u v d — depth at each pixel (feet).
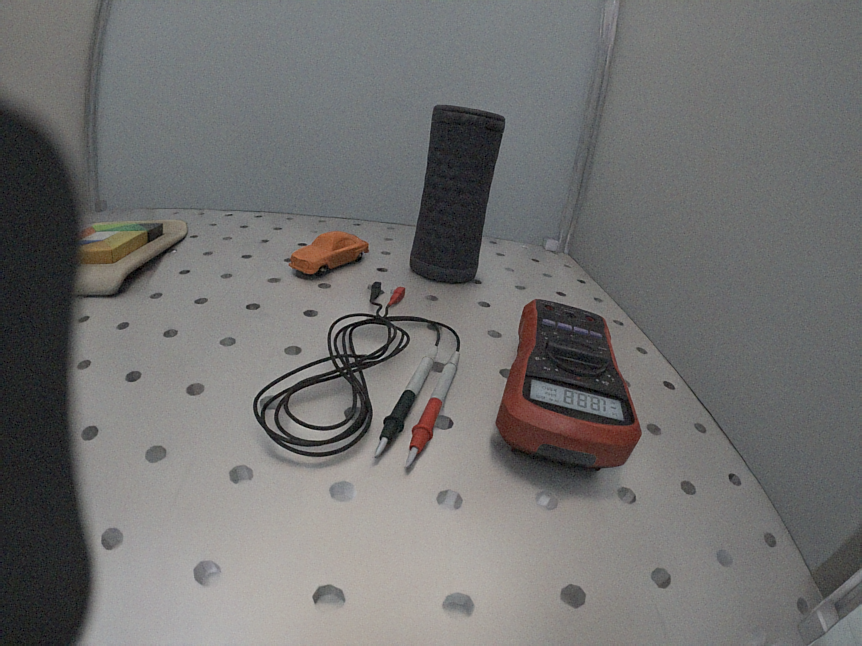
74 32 0.953
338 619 0.369
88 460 0.451
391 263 1.392
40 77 0.879
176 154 1.605
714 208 0.872
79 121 1.315
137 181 1.644
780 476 0.556
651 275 1.190
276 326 0.917
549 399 0.624
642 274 1.246
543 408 0.591
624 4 1.207
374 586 0.419
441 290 1.247
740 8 0.575
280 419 0.654
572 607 0.441
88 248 0.924
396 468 0.606
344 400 0.730
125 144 1.528
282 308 0.998
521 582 0.445
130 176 1.624
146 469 0.483
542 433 0.582
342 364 0.773
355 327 0.944
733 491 0.599
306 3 1.298
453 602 0.445
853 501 0.338
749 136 0.695
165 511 0.433
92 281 0.870
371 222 1.841
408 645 0.352
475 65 1.498
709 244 0.899
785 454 0.558
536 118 1.625
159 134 1.536
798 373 0.563
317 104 1.561
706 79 0.822
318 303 1.051
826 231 0.487
